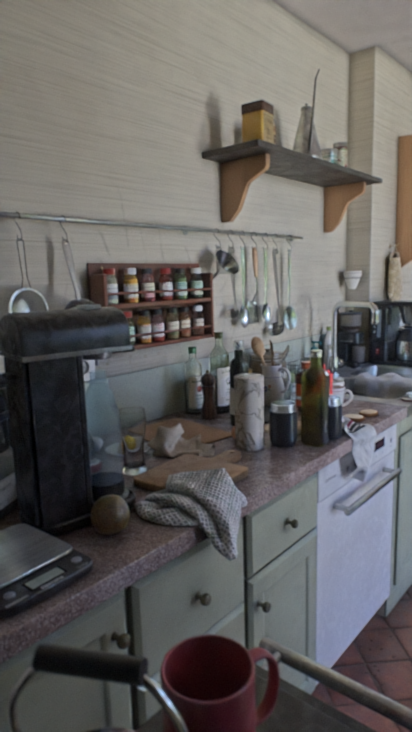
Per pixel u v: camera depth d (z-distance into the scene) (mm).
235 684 482
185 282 1790
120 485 1089
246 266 2144
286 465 1328
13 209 1352
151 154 1697
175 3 1718
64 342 947
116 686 913
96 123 1524
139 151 1657
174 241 1813
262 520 1232
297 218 2412
